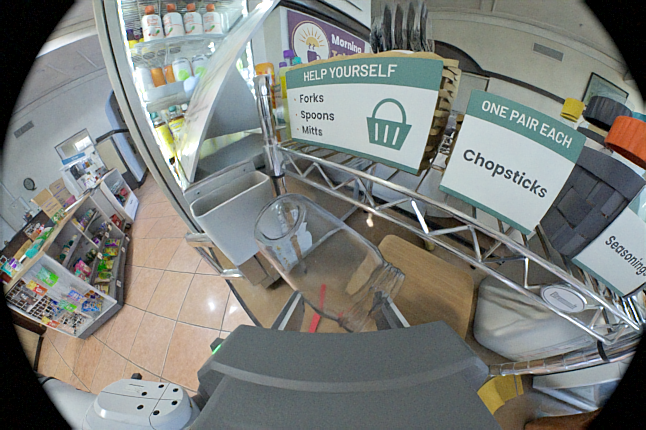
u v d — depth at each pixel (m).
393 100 0.086
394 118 0.093
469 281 0.337
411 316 0.297
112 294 0.650
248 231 0.197
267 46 0.480
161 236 1.403
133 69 0.160
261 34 0.357
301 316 0.104
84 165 0.816
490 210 0.078
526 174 0.054
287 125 0.385
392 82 0.079
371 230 0.543
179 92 0.314
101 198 1.041
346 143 0.131
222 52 0.177
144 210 1.832
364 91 0.094
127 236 1.297
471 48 1.384
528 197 0.057
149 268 1.058
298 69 0.111
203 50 0.348
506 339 0.168
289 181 0.279
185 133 0.227
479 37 1.161
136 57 0.174
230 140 0.306
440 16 1.288
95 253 0.626
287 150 0.168
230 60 0.123
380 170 0.661
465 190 0.086
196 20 0.209
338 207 0.477
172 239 1.378
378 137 0.109
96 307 0.473
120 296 0.713
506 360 0.177
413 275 0.377
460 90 2.001
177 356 0.586
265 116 0.154
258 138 0.286
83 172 0.777
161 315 0.765
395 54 0.068
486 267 0.084
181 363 0.561
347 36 0.613
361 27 0.610
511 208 0.067
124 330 0.561
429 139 0.096
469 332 0.261
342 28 0.557
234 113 0.298
